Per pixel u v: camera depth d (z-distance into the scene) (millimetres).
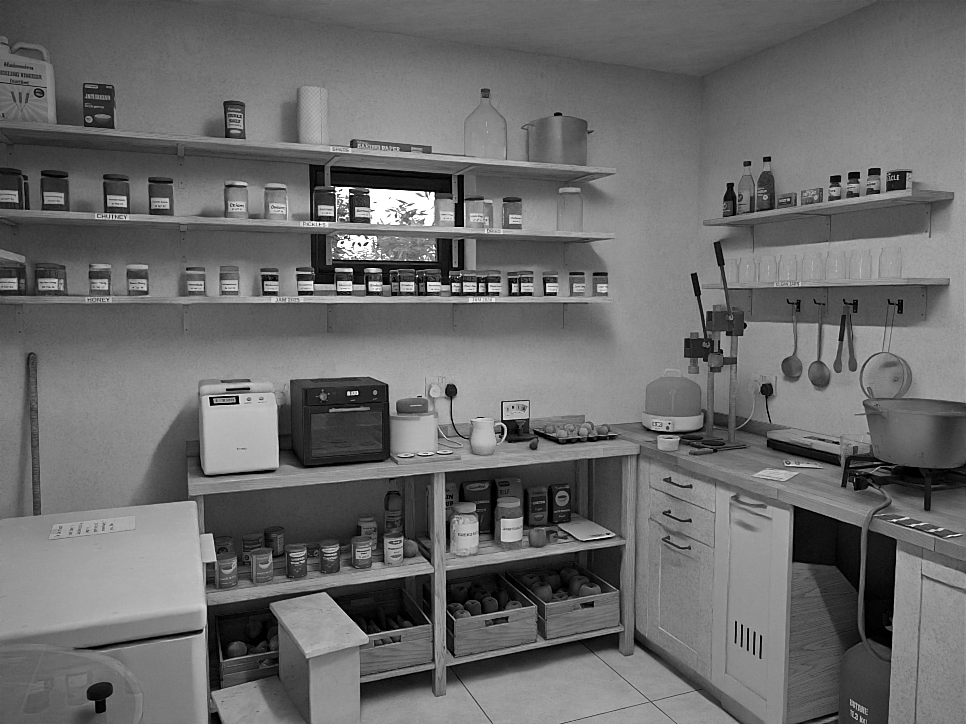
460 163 2894
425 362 3157
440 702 2759
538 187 3295
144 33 2656
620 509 3235
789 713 2405
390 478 2983
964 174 2403
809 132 2983
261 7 2733
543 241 3309
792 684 2400
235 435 2487
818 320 2934
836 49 2849
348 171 3124
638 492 3103
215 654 2860
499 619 3007
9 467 2600
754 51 3218
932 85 2494
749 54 3257
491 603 3017
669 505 2895
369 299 2770
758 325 3280
